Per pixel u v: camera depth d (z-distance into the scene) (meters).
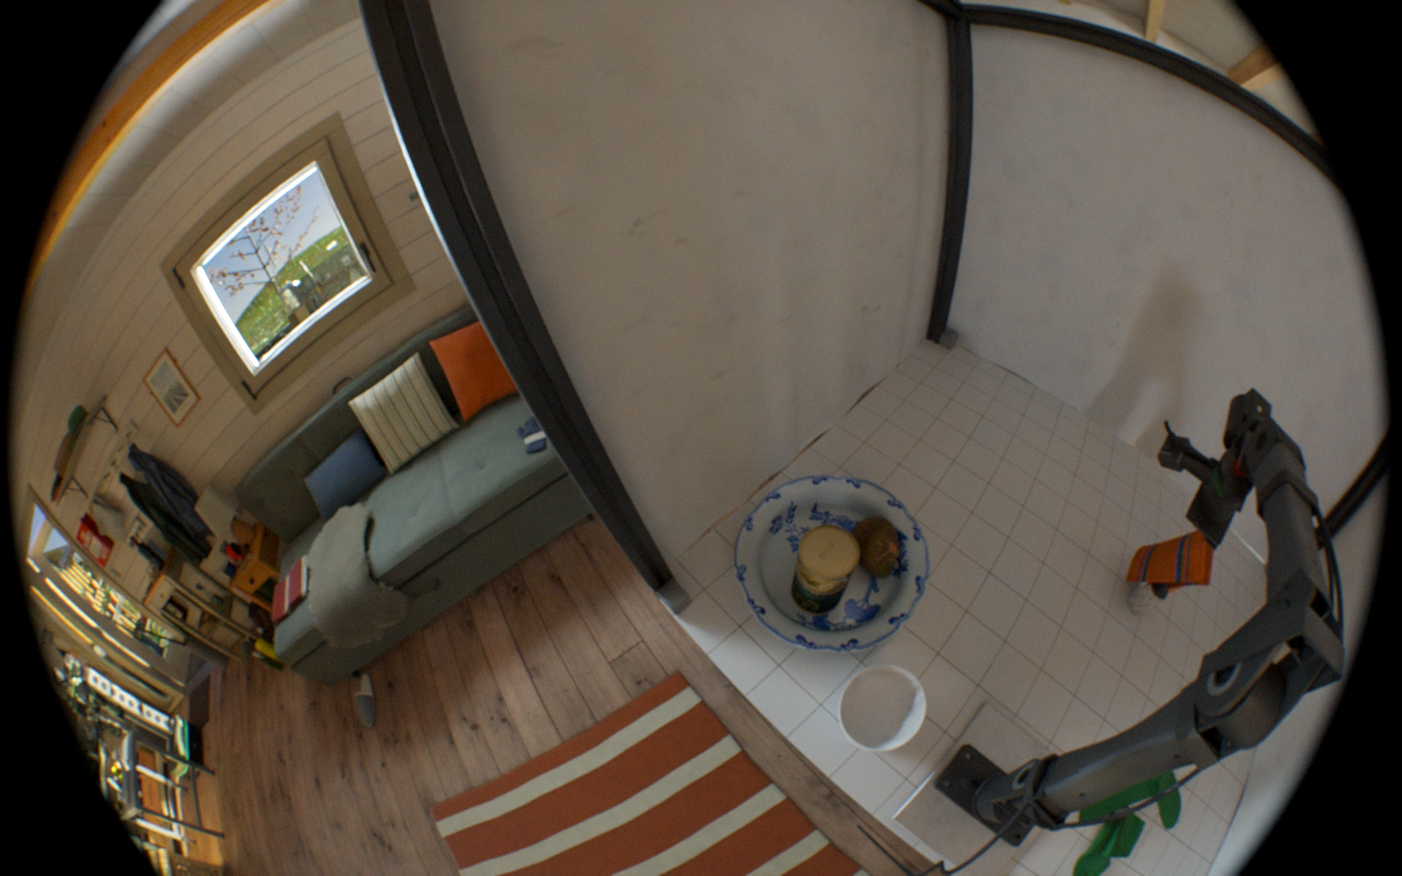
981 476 0.627
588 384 0.370
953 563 0.534
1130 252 0.388
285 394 1.210
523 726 1.062
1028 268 0.618
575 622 1.335
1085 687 0.321
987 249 0.680
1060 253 0.532
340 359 1.360
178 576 0.760
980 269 0.726
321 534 1.196
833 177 0.427
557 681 1.178
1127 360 0.500
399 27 0.092
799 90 0.322
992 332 0.786
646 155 0.283
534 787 0.896
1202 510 0.206
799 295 0.508
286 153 0.693
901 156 0.492
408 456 1.437
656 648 1.231
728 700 1.072
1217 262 0.212
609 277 0.326
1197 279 0.270
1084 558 0.456
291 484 1.229
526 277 0.278
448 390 1.630
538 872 0.668
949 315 0.871
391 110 0.122
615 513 0.437
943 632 0.466
